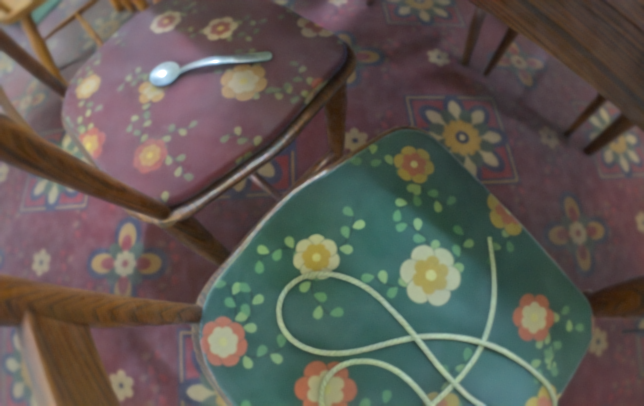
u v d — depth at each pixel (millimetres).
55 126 949
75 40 1107
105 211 839
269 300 331
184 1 501
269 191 684
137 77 438
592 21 188
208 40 462
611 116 981
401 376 301
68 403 117
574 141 934
